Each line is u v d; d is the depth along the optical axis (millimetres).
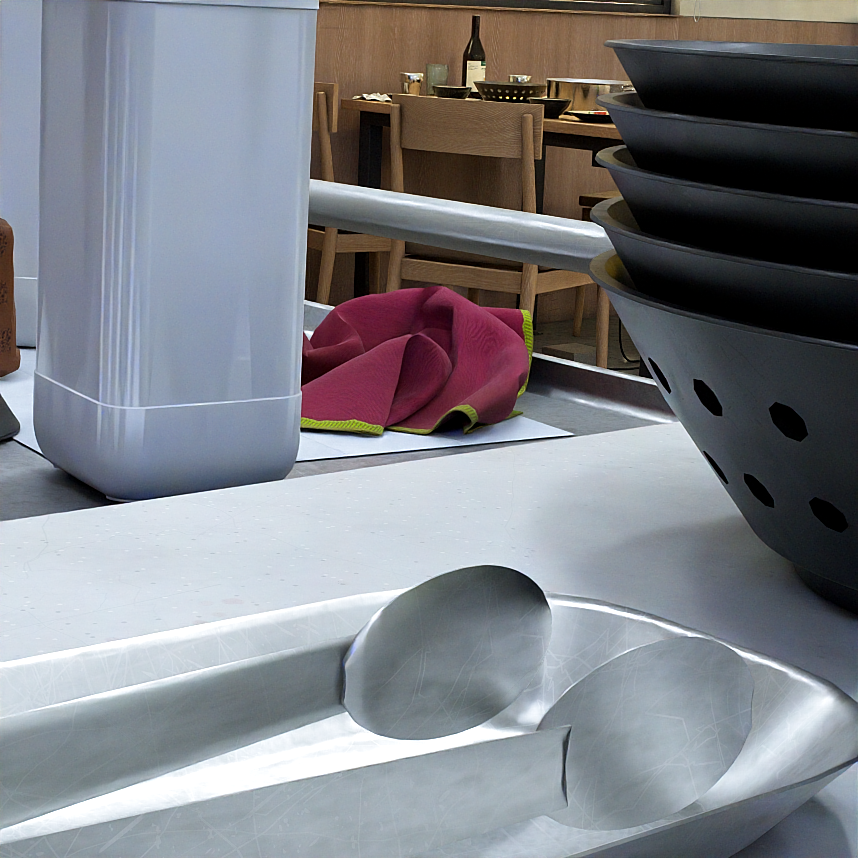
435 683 320
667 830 254
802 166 357
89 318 669
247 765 317
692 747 302
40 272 701
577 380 891
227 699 295
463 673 323
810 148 353
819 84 351
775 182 365
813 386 363
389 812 264
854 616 415
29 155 931
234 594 412
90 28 652
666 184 386
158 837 244
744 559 455
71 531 454
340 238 5355
